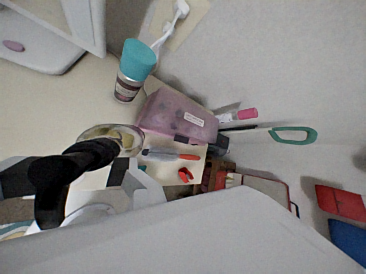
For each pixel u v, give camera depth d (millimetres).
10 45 168
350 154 724
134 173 55
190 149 427
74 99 228
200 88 406
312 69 262
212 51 259
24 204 578
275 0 165
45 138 196
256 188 950
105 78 270
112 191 308
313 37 201
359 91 301
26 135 183
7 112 174
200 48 257
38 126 192
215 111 579
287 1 164
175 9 174
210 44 244
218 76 333
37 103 195
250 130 631
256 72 296
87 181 223
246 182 1026
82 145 57
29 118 187
